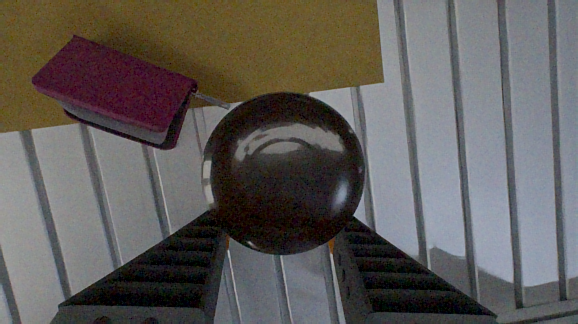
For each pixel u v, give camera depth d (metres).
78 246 0.321
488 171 0.348
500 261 0.363
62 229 0.318
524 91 0.341
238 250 0.336
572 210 0.362
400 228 0.348
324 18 0.315
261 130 0.121
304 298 0.348
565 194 0.359
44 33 0.296
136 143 0.314
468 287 0.363
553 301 0.374
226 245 0.147
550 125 0.348
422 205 0.348
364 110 0.329
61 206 0.315
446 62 0.330
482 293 0.365
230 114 0.123
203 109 0.316
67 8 0.295
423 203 0.347
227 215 0.125
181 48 0.307
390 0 0.318
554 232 0.364
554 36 0.340
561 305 0.366
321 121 0.123
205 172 0.124
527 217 0.359
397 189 0.342
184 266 0.111
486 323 0.099
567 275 0.372
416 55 0.327
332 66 0.321
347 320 0.121
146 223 0.324
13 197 0.311
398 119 0.333
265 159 0.121
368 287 0.117
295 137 0.122
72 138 0.309
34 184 0.312
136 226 0.324
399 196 0.343
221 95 0.315
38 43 0.296
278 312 0.348
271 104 0.122
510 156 0.355
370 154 0.335
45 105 0.303
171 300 0.105
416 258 0.354
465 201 0.360
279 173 0.122
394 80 0.328
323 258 0.357
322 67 0.320
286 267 0.342
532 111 0.344
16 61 0.296
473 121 0.340
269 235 0.126
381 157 0.337
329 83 0.323
